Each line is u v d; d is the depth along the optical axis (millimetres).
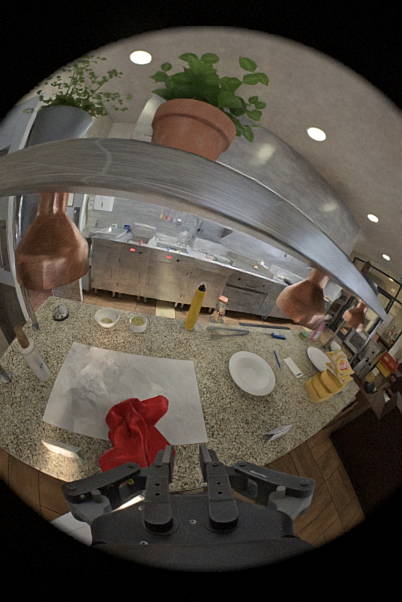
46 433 153
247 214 94
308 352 864
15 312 577
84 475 125
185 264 2032
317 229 110
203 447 98
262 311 2862
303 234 110
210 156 153
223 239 2690
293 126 741
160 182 72
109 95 71
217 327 798
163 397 411
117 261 1779
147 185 71
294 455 852
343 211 1701
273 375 591
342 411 1357
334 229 1855
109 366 430
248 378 579
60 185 53
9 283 473
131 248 1741
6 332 589
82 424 238
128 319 655
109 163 57
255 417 434
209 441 331
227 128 122
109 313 603
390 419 434
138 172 66
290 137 940
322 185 1432
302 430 396
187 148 132
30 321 376
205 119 104
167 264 1974
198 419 387
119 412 315
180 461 259
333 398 565
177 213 2274
